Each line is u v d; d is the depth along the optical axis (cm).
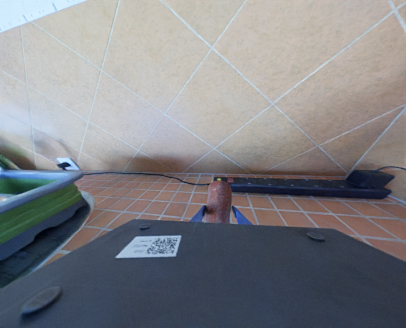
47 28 27.1
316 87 25.4
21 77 35.2
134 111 35.5
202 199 30.3
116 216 26.4
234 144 36.5
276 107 28.8
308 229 6.2
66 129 44.4
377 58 21.6
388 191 24.1
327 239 5.3
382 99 24.7
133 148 44.4
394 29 19.4
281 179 31.4
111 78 31.2
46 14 25.8
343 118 27.8
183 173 47.5
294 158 35.9
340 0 18.7
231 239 5.4
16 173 31.1
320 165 35.8
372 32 20.0
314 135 31.1
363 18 19.3
